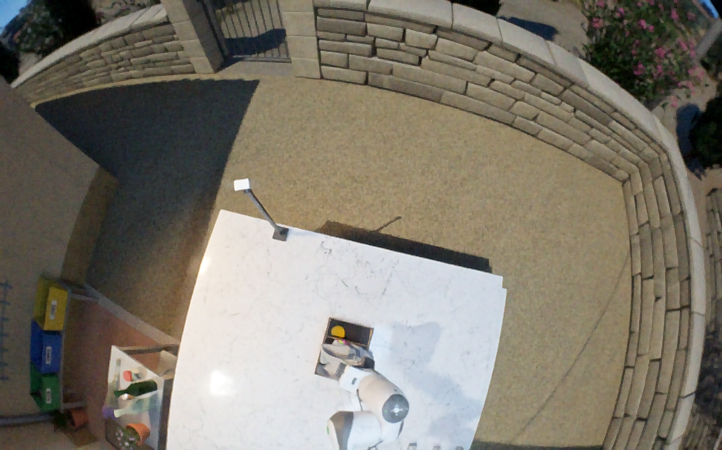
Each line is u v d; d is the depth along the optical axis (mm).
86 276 1879
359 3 1589
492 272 1967
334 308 1050
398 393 536
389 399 522
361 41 1971
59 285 1412
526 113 2134
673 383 879
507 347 1793
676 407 711
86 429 1356
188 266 1951
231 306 1042
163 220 2062
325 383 962
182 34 1995
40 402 913
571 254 2012
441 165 2231
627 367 1598
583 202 2175
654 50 1111
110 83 2738
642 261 1793
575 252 2018
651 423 914
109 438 1389
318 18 1799
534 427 1567
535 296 1907
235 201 2114
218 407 910
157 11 1773
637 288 1798
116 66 2399
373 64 2190
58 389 1139
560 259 1998
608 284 1920
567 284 1931
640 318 1652
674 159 1336
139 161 2251
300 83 2503
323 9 1700
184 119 2393
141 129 2383
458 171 2219
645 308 1600
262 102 2428
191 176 2186
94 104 2617
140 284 1890
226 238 1126
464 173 2215
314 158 2231
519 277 1954
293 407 928
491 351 998
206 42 2214
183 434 853
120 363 1046
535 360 1750
